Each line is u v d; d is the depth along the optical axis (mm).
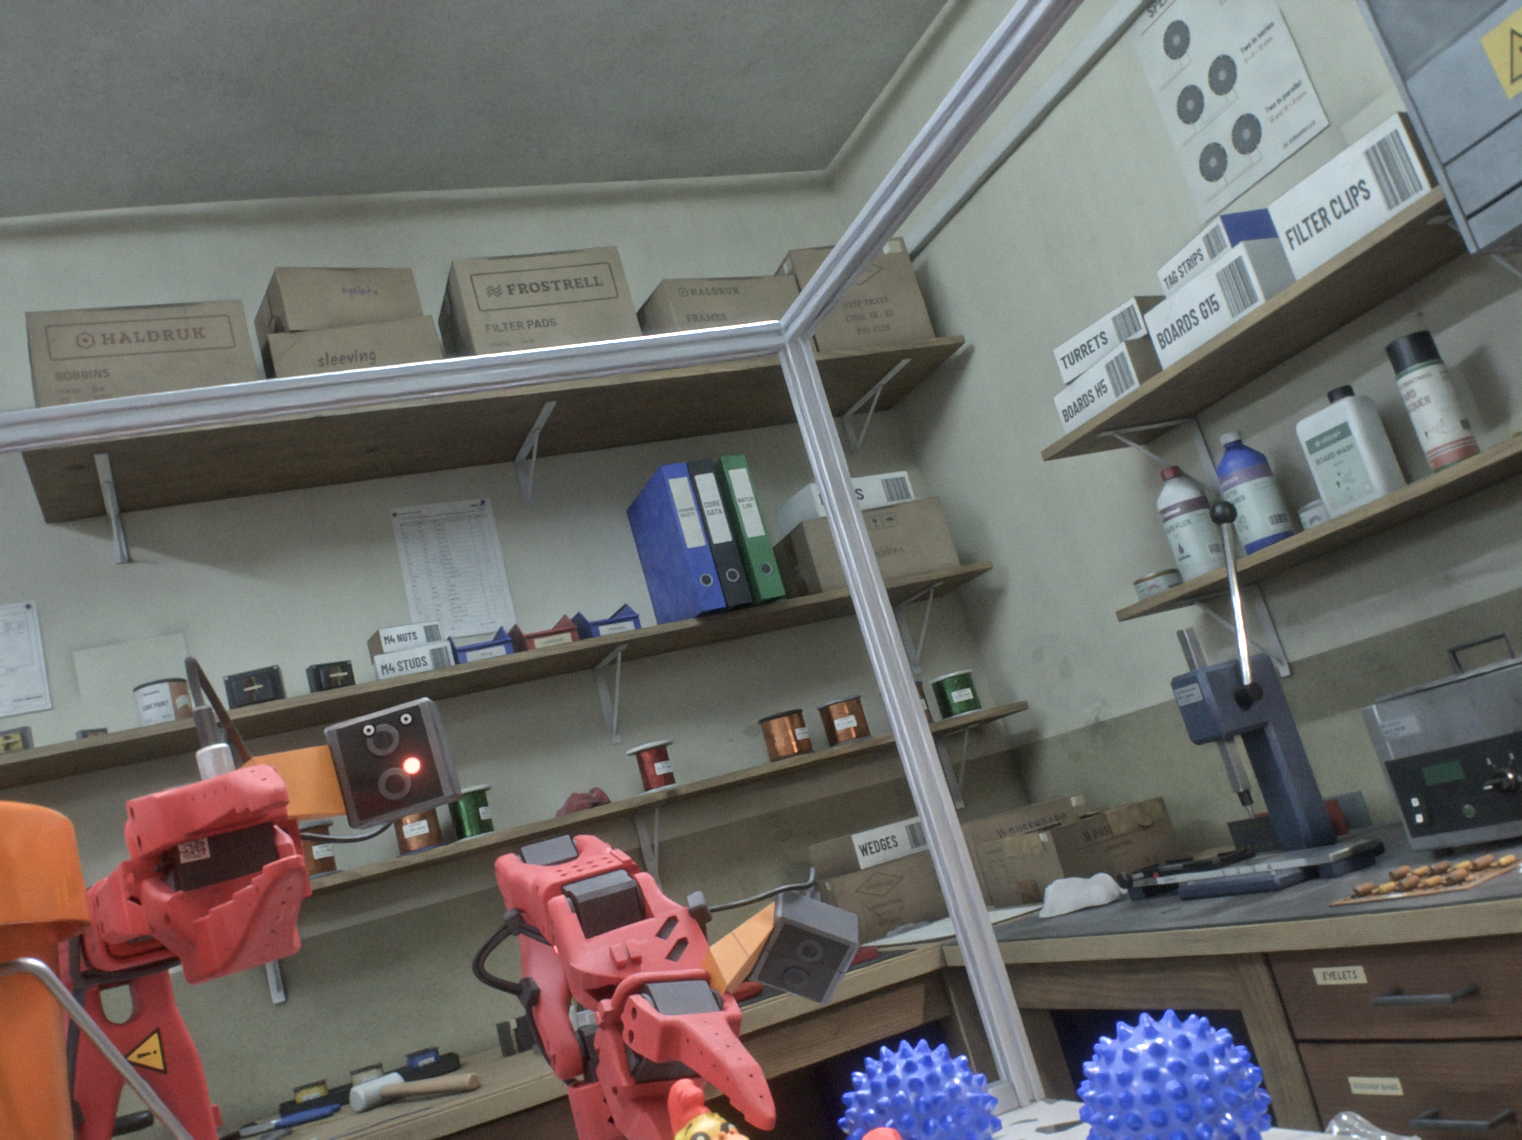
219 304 2434
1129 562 2643
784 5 2724
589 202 3171
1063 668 2892
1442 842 1551
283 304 2477
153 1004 647
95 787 2449
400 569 2758
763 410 3028
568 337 2650
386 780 523
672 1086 549
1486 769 1480
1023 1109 907
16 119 2407
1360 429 1959
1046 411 2794
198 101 2518
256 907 407
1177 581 2367
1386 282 1925
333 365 2477
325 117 2675
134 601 2566
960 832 956
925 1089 720
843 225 3403
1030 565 2933
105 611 2543
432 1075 2294
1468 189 1329
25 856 353
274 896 402
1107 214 2535
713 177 3314
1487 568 1943
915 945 2246
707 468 2741
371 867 2380
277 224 2888
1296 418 2215
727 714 2910
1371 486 1951
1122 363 2246
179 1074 643
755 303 2826
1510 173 1282
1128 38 2408
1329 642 2234
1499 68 1269
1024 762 3086
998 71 727
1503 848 1488
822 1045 2096
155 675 2540
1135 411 2265
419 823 2487
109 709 2495
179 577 2607
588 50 2693
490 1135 1883
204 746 465
